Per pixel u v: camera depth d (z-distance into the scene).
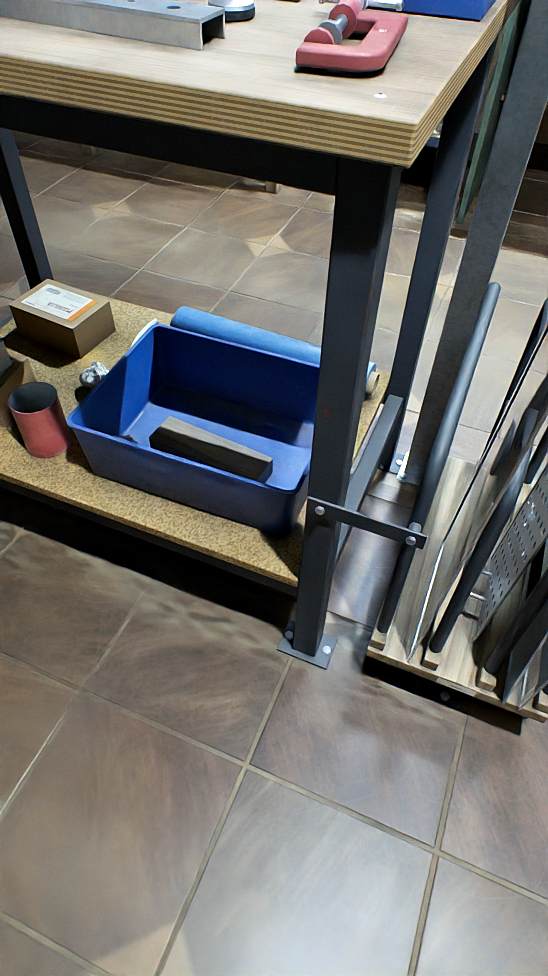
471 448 1.350
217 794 0.881
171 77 0.432
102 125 0.493
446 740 0.936
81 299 1.192
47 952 0.760
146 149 0.493
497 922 0.788
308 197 2.155
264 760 0.912
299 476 0.990
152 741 0.927
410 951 0.767
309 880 0.814
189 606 1.080
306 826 0.856
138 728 0.940
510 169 0.812
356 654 1.026
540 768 0.912
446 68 0.457
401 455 1.325
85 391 1.122
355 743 0.931
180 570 1.128
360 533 1.191
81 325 1.149
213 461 0.959
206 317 1.160
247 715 0.956
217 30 0.495
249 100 0.415
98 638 1.037
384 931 0.779
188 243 1.924
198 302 1.708
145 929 0.776
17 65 0.464
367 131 0.400
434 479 0.647
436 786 0.893
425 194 2.188
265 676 0.998
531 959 0.764
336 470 0.667
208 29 0.498
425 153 2.457
